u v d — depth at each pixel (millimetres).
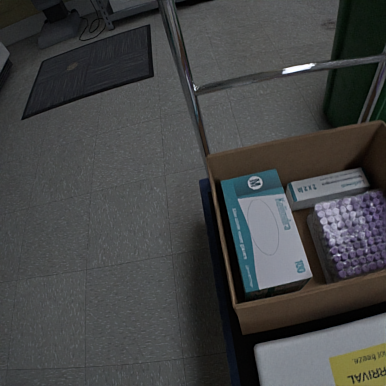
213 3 1631
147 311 782
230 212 556
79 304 826
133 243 899
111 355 734
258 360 336
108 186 1034
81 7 1889
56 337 783
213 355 694
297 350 331
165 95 1233
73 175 1097
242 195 570
